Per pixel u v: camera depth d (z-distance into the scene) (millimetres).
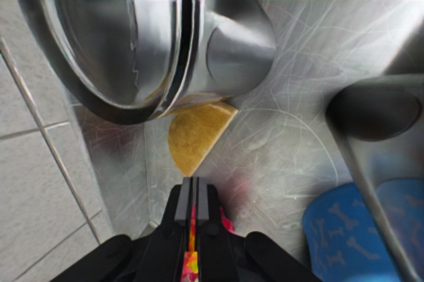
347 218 144
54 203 196
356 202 146
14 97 132
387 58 112
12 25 117
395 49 109
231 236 62
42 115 153
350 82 127
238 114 182
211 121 170
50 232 206
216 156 226
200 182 91
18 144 145
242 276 52
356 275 120
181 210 69
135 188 311
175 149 216
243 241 60
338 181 166
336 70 127
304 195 192
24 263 190
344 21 113
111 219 277
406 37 104
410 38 104
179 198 77
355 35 114
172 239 54
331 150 156
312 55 130
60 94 149
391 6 101
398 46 108
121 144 232
